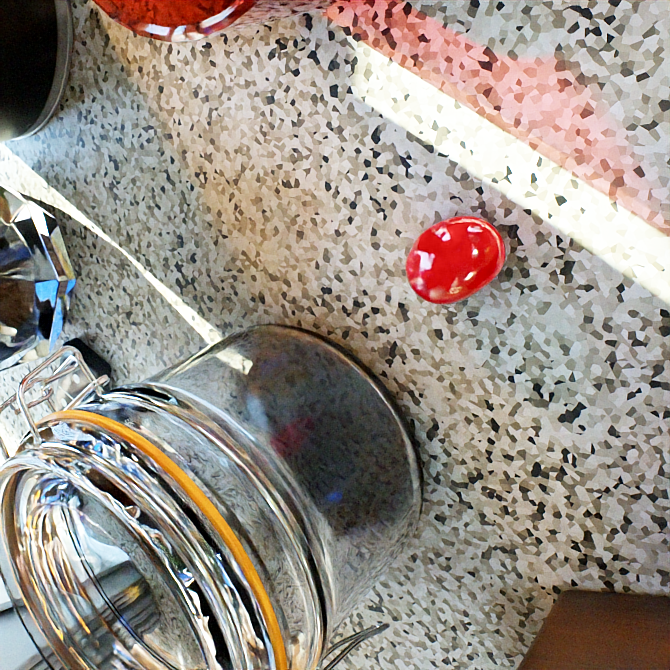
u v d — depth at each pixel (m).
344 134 0.207
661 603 0.179
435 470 0.219
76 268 0.307
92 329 0.312
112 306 0.299
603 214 0.168
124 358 0.303
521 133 0.175
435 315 0.205
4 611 0.264
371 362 0.223
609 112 0.161
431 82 0.186
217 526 0.157
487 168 0.183
